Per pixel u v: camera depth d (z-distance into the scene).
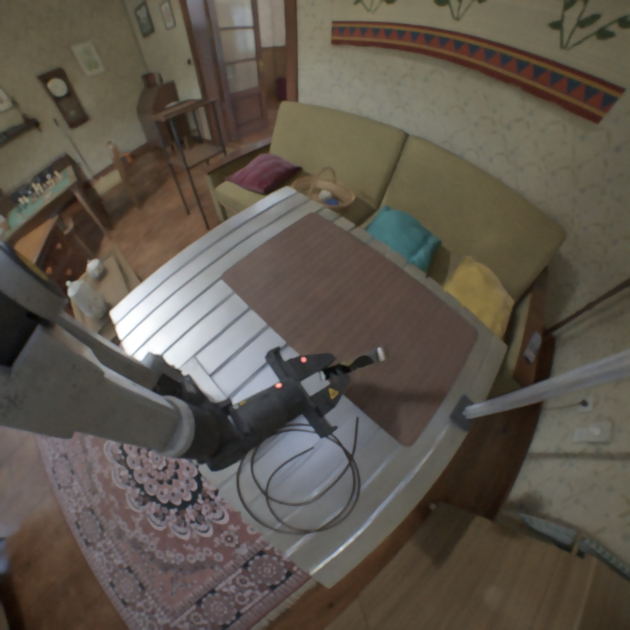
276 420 0.279
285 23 0.881
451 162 0.829
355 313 0.522
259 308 0.528
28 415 0.062
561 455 0.629
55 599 0.462
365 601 0.521
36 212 1.007
